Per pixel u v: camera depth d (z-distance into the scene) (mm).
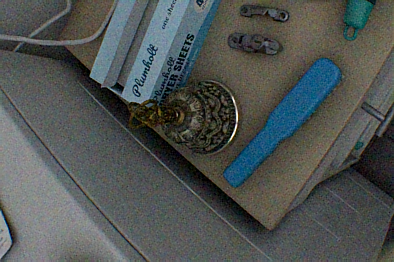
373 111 492
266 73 481
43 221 374
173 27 476
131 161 489
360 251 602
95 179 410
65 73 620
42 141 418
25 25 615
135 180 453
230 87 502
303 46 462
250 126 485
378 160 1131
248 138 484
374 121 1012
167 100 465
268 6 488
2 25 582
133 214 391
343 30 441
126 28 458
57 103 514
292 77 465
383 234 741
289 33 472
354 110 430
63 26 676
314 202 700
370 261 583
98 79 525
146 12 511
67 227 357
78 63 694
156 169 506
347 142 843
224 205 511
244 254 429
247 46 476
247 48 488
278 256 458
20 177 396
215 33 520
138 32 514
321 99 414
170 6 481
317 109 447
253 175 476
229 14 512
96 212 361
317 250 525
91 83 640
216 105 464
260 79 484
